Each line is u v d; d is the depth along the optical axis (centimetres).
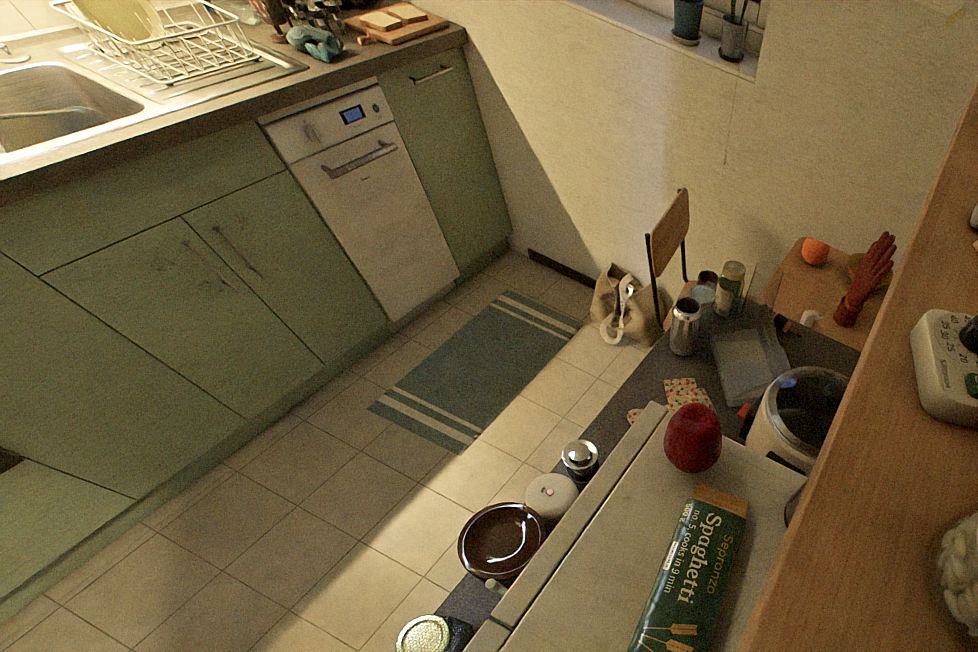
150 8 113.5
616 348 213.8
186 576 138.1
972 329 23.9
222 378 140.5
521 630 39.9
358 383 181.3
